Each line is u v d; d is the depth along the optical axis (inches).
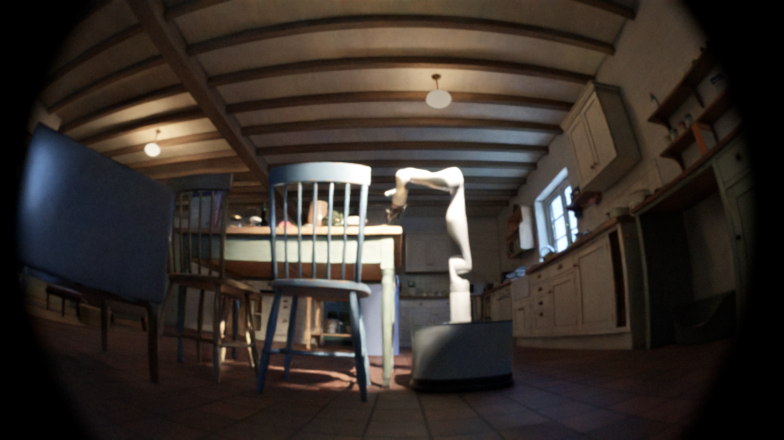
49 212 23.40
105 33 77.80
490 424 29.65
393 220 266.58
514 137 165.76
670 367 33.39
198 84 112.06
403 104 144.44
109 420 16.14
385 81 129.75
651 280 62.88
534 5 85.52
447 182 59.83
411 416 35.80
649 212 68.15
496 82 126.56
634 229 74.95
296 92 134.72
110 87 108.53
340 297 62.53
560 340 112.41
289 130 156.25
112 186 33.06
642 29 71.71
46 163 22.87
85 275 27.91
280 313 242.21
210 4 79.44
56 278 23.87
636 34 76.07
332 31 102.98
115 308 98.44
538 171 187.77
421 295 257.40
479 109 145.38
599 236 86.96
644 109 82.77
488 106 142.70
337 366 92.81
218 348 48.18
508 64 113.62
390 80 129.13
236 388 44.51
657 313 60.21
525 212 199.46
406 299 242.37
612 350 74.54
